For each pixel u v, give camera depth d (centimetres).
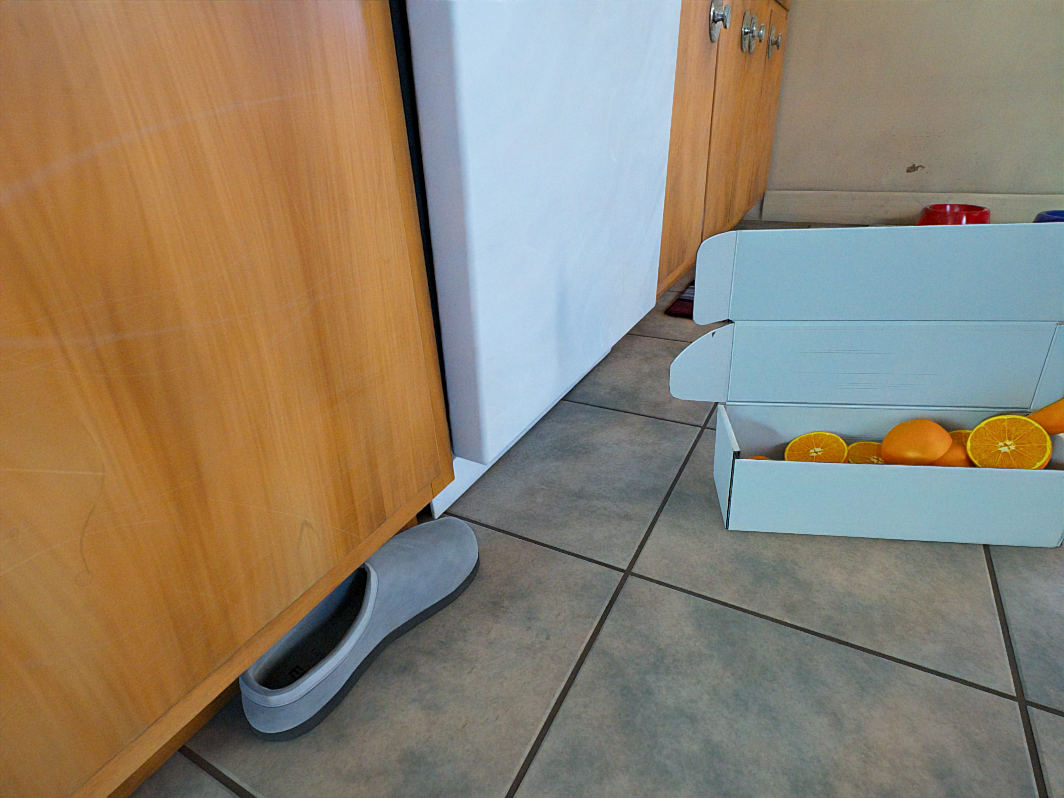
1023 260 59.9
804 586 59.0
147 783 44.4
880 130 204.7
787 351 68.1
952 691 48.0
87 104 27.0
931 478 60.3
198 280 33.1
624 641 54.0
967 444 63.5
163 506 33.7
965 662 50.4
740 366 69.7
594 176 70.0
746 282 65.2
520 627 56.1
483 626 56.4
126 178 29.0
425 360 55.0
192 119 31.3
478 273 51.8
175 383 33.0
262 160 35.3
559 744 45.6
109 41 27.3
